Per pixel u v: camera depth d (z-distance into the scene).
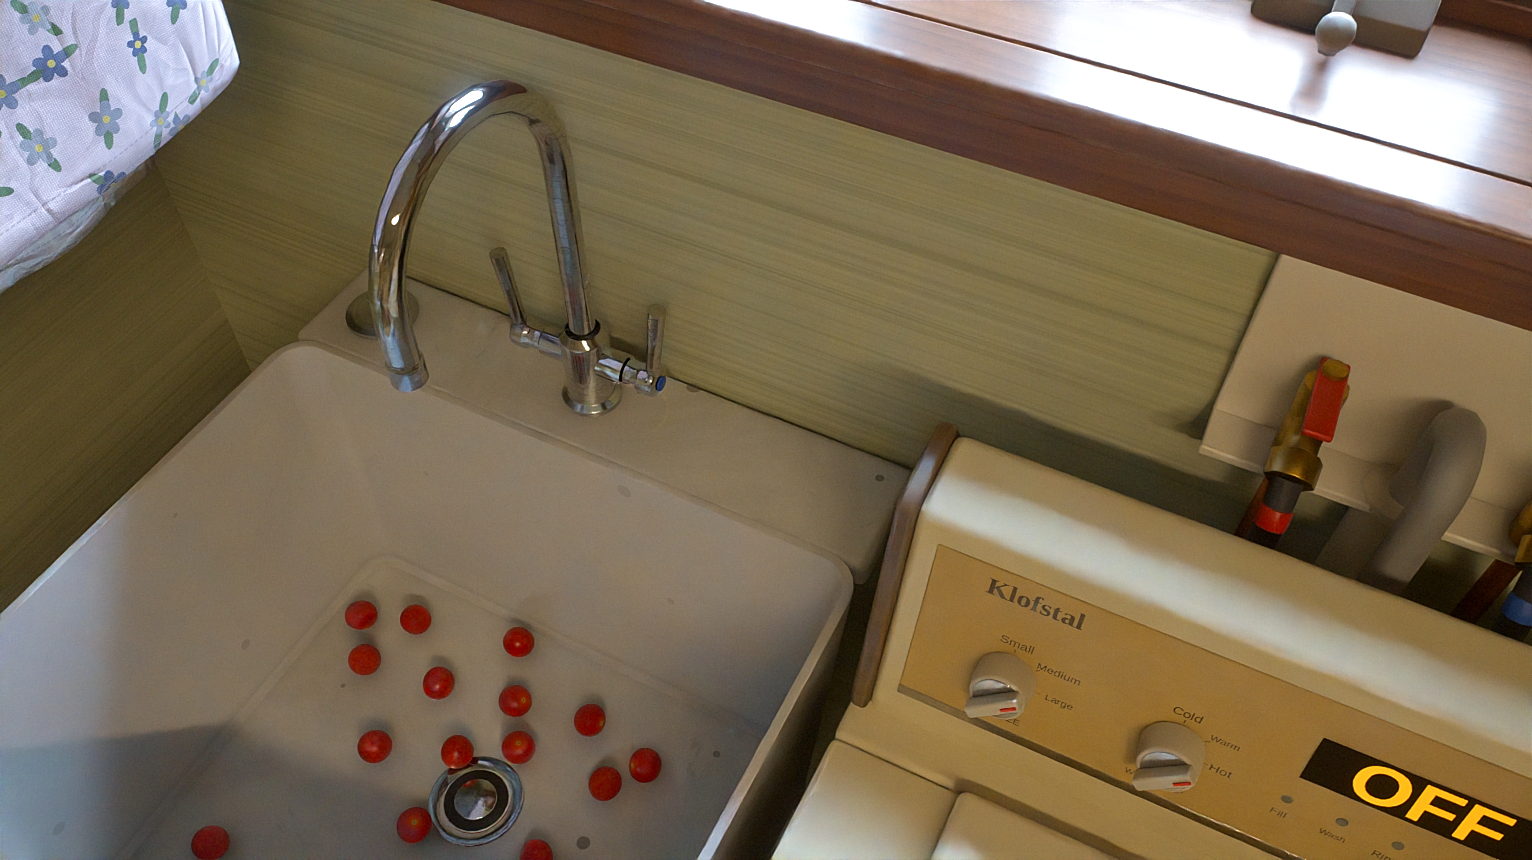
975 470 0.723
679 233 0.947
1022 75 0.673
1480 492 0.753
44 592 0.936
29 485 1.238
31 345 1.181
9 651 0.923
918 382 0.941
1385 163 0.624
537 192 0.992
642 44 0.811
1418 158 0.627
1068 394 0.876
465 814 1.132
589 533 1.093
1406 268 0.668
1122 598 0.677
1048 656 0.720
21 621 0.925
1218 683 0.675
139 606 1.032
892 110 0.755
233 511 1.101
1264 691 0.664
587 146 0.926
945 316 0.878
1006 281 0.828
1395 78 0.675
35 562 1.280
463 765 1.149
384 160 1.057
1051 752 0.759
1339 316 0.712
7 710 0.938
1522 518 0.724
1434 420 0.702
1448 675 0.637
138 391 1.329
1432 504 0.671
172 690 1.100
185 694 1.117
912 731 0.808
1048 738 0.755
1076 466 0.925
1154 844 0.758
